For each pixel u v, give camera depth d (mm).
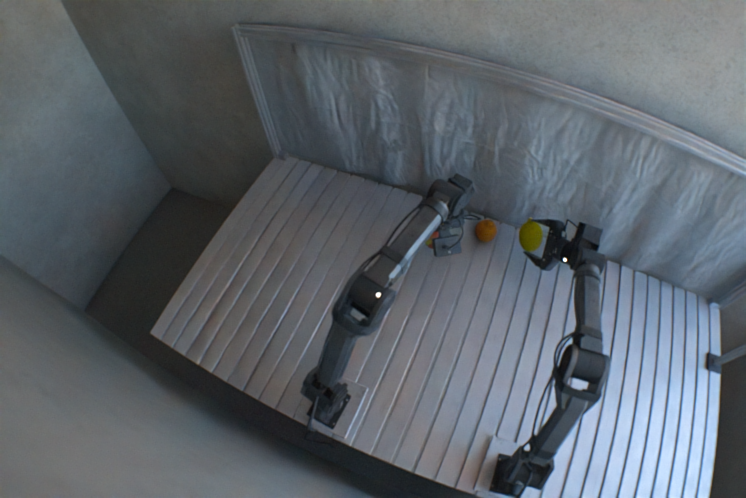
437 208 752
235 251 1160
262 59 1040
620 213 953
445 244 909
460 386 930
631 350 954
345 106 1082
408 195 1267
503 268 1112
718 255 877
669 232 916
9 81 1064
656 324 991
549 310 1047
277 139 1317
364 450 848
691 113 719
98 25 1212
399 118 1045
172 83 1401
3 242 1257
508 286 1080
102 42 1303
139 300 1901
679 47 616
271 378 957
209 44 1145
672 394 871
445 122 985
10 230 1283
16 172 1244
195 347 988
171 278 1977
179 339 1000
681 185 777
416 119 1013
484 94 861
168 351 1745
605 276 1092
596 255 774
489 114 902
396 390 929
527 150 929
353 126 1144
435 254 919
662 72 682
